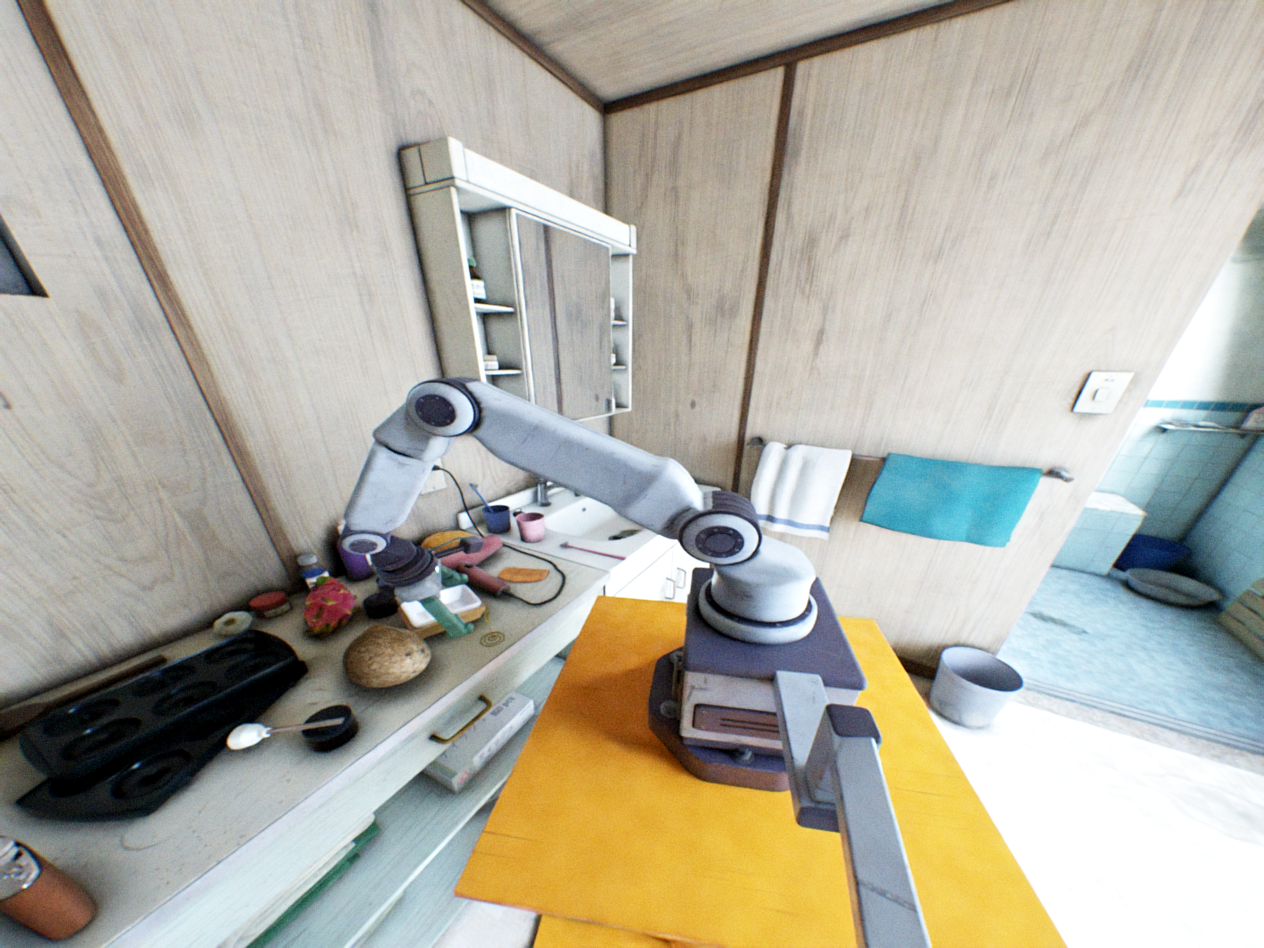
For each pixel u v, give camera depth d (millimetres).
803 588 416
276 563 823
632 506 407
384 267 854
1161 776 1162
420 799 797
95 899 382
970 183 963
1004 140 913
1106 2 786
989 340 1058
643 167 1264
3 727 527
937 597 1378
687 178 1222
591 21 931
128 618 667
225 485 727
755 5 883
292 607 815
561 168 1174
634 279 1415
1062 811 1070
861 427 1276
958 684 1261
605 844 405
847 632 718
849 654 411
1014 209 948
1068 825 1038
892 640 1514
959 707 1285
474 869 384
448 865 890
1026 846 992
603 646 677
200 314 651
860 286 1136
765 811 436
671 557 1333
